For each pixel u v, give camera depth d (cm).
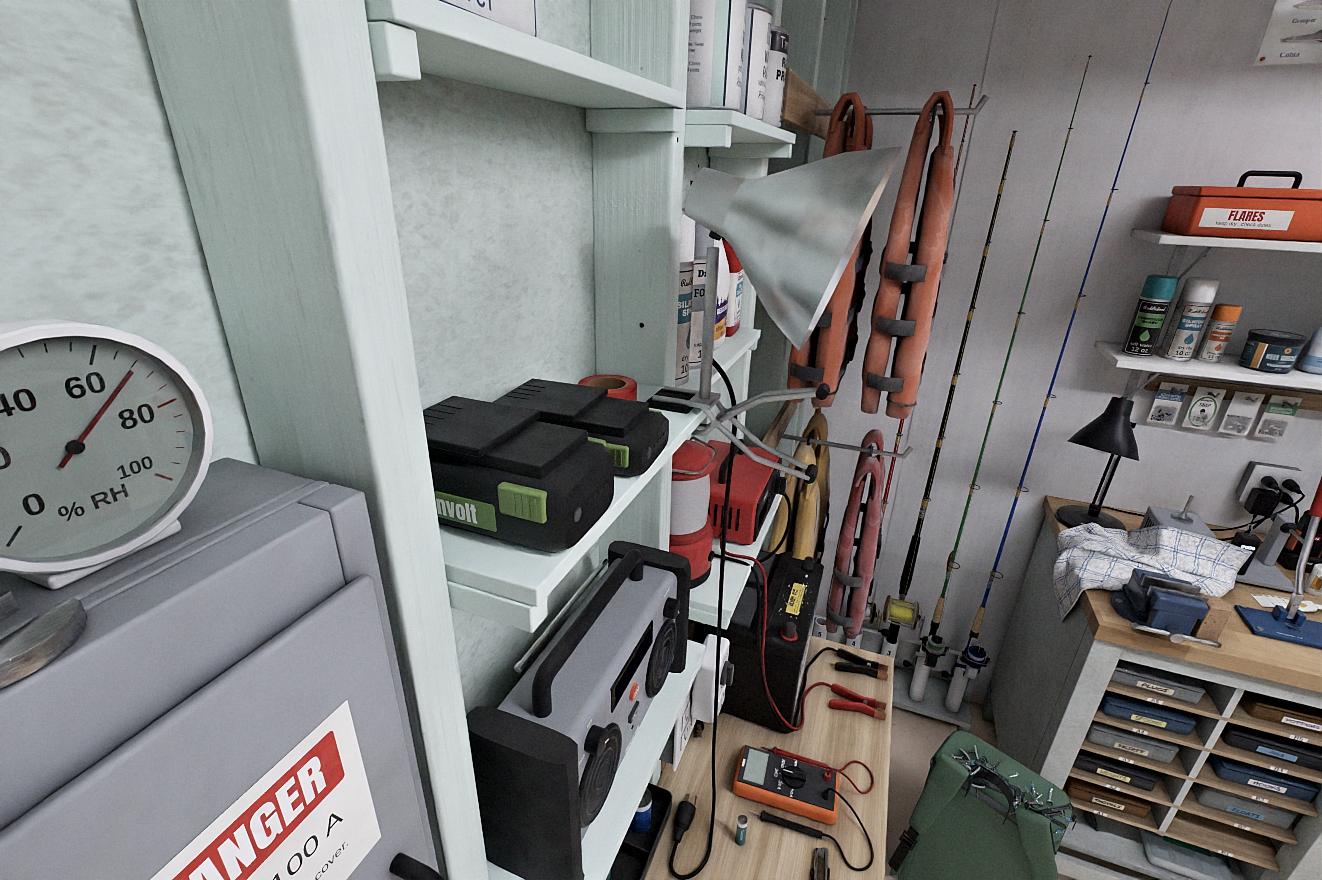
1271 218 132.6
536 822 48.6
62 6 22.8
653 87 49.1
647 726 67.5
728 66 61.4
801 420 206.8
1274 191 130.7
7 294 22.7
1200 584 144.5
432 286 43.4
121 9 24.4
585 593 79.0
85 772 18.9
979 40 155.2
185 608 21.4
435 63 35.3
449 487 37.9
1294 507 157.3
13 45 21.7
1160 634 131.9
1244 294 154.4
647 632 61.5
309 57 23.0
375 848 32.0
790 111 97.4
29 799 18.1
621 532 78.0
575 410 47.9
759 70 71.5
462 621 54.0
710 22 58.9
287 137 24.3
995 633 213.3
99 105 24.3
